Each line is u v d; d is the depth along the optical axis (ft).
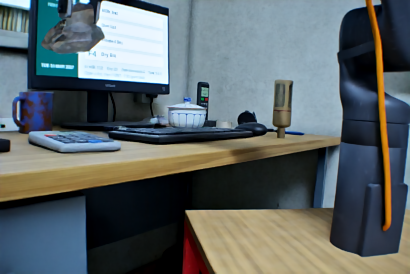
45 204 1.236
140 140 2.226
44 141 1.687
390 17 1.240
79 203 1.362
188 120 3.366
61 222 1.298
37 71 2.842
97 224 4.064
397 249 1.413
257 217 1.942
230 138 2.960
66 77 3.062
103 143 1.702
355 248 1.421
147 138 2.192
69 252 1.335
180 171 1.743
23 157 1.372
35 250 1.210
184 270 1.981
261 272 1.245
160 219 4.972
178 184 5.226
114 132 2.351
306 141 3.160
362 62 1.443
